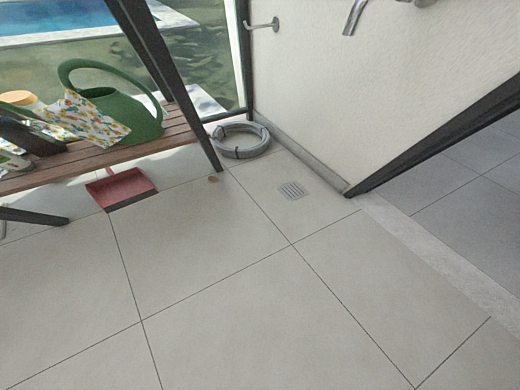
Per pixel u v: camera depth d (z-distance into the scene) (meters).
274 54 0.584
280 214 0.688
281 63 0.583
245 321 0.497
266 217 0.679
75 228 0.642
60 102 0.388
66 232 0.633
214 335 0.479
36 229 0.638
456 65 0.280
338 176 0.691
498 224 0.678
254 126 0.891
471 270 0.583
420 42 0.296
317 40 0.437
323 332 0.486
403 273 0.574
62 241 0.615
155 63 0.335
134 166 0.815
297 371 0.442
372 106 0.426
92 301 0.518
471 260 0.601
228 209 0.696
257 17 0.548
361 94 0.430
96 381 0.427
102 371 0.436
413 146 0.395
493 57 0.248
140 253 0.597
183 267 0.574
